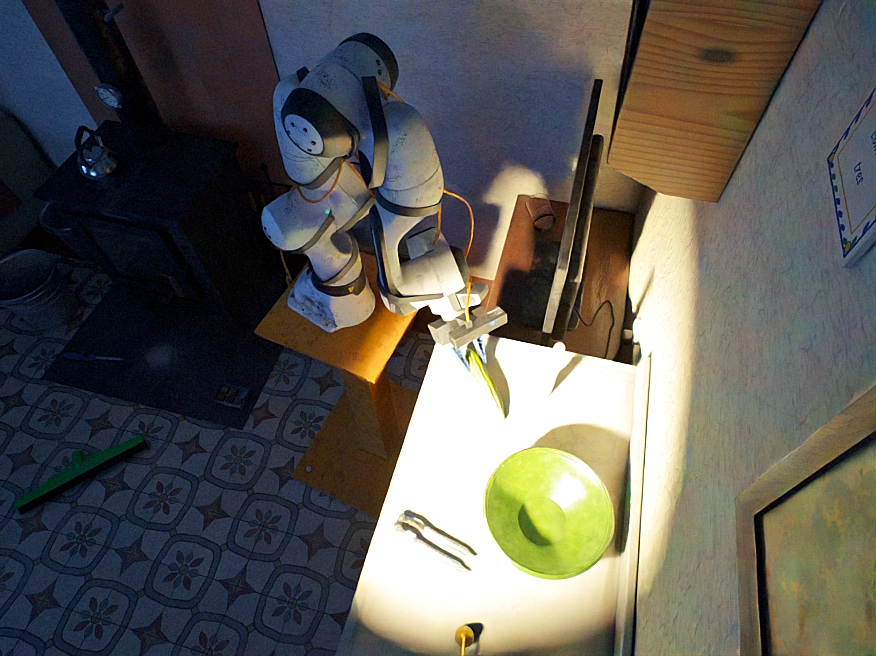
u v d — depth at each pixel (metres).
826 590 0.443
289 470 2.144
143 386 2.362
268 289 2.644
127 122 1.963
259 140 2.229
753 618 0.533
